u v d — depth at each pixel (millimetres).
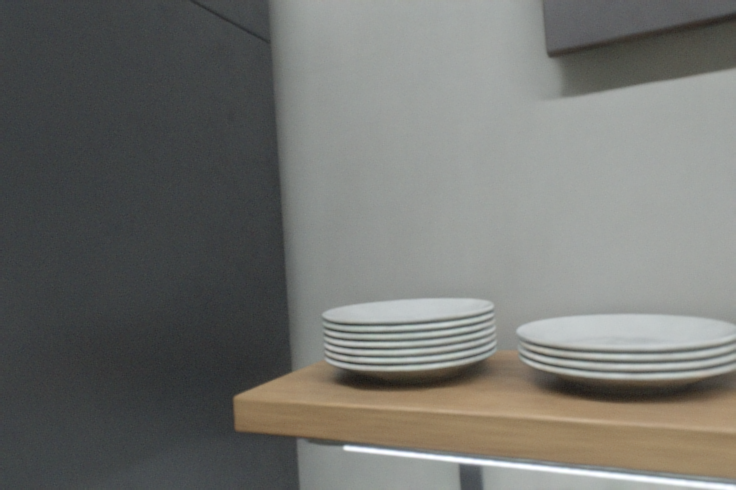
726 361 356
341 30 669
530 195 576
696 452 312
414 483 635
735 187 498
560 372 382
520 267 581
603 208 545
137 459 448
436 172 619
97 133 434
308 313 694
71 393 399
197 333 520
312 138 689
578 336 477
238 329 575
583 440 337
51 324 389
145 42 486
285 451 637
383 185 648
